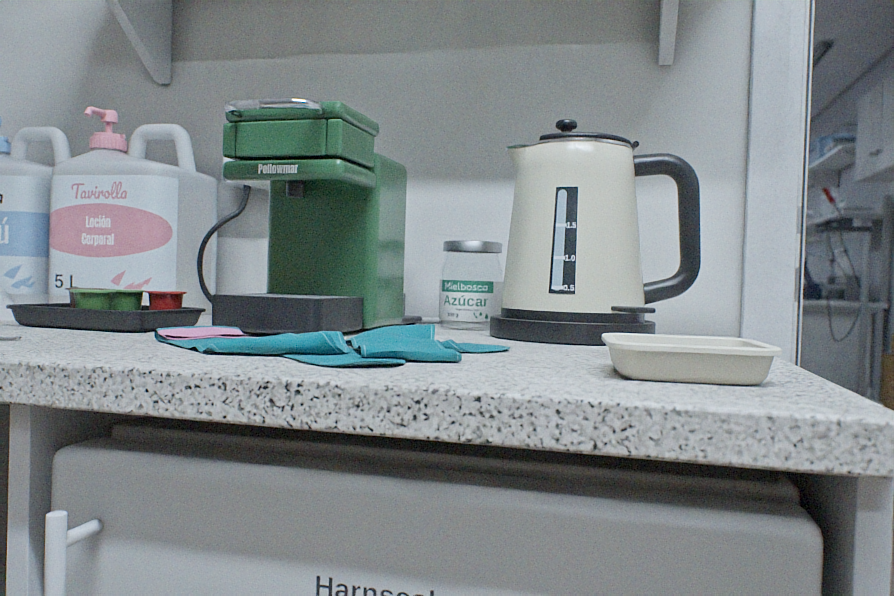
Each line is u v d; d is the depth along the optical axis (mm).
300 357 518
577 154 752
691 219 790
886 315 4791
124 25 1037
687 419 379
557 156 759
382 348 528
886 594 385
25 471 513
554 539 426
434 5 1027
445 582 442
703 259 945
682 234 796
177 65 1124
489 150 1010
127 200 942
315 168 710
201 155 1116
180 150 1000
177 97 1125
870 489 386
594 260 741
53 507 510
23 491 514
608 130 972
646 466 493
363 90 1053
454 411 409
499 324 779
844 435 362
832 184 5981
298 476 468
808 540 395
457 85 1020
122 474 495
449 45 1022
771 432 370
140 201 938
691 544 408
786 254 909
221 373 446
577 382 456
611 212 751
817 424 365
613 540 418
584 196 747
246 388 439
